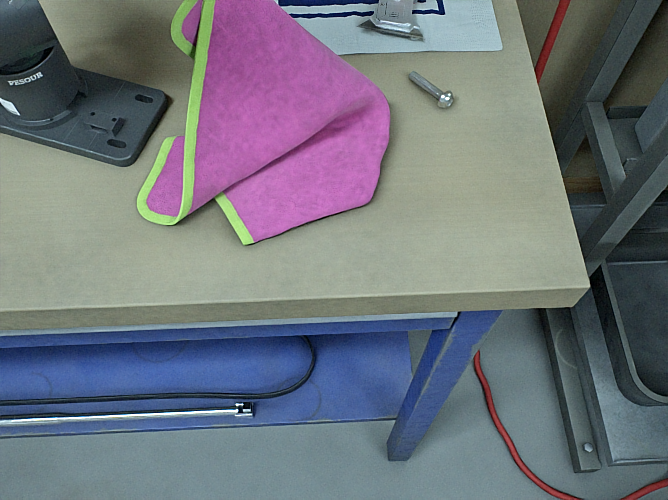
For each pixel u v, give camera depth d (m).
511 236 0.467
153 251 0.458
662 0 1.044
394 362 1.146
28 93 0.466
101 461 1.250
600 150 1.092
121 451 1.259
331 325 0.573
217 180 0.459
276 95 0.439
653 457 1.169
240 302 0.442
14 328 0.464
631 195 0.981
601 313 1.277
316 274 0.451
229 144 0.453
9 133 0.503
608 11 1.059
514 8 0.581
